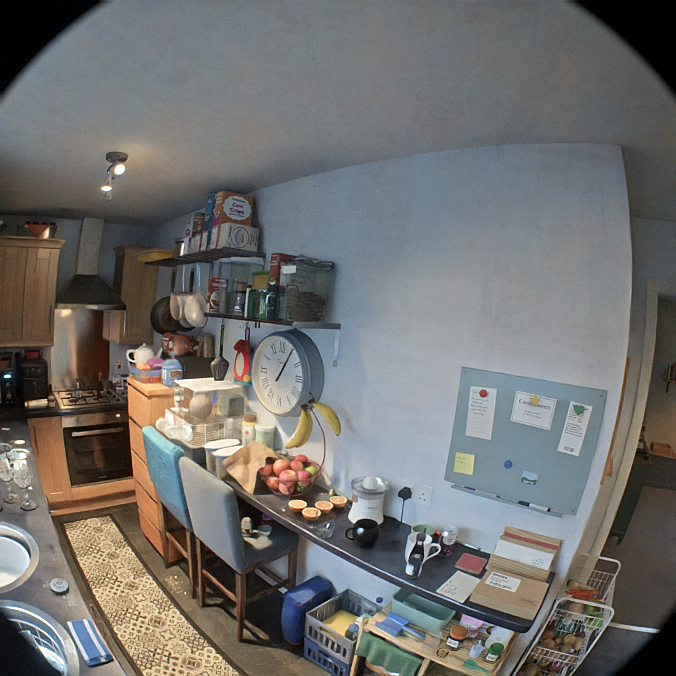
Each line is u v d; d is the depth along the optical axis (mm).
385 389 1548
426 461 1426
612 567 2048
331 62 803
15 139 940
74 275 2605
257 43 707
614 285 953
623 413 1551
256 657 1439
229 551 1489
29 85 623
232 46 711
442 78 818
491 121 1007
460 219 1305
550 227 1085
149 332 3042
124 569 1905
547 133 977
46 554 825
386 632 1168
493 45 612
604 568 2065
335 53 758
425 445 1429
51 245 2228
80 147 1214
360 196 1601
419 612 1183
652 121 642
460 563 1162
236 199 1939
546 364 1123
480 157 1226
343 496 1701
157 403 2027
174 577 1981
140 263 2877
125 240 3001
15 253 1994
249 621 1722
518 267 1175
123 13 474
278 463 1650
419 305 1437
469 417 1302
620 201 903
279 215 1954
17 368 2327
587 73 584
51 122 915
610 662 1098
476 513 1280
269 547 1620
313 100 1031
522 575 1031
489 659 939
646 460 2295
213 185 1981
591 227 987
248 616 1765
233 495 1432
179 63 758
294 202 1877
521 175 1131
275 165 1666
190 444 1954
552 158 1044
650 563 1932
